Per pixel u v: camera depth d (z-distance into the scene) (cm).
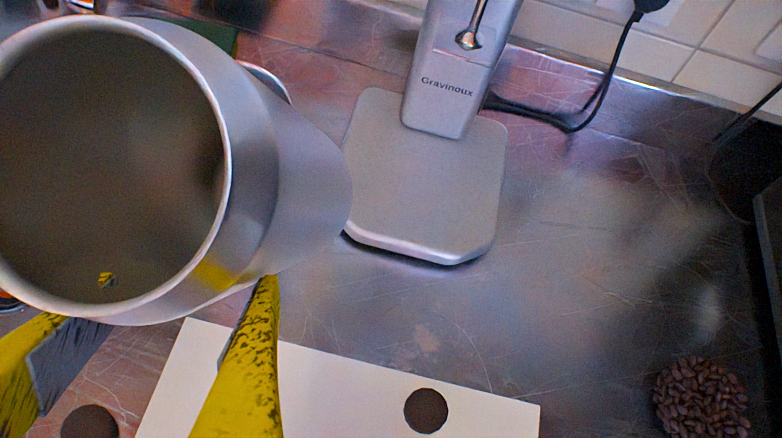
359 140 61.6
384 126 63.3
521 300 58.5
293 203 13.8
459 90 57.0
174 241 20.9
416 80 57.3
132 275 16.3
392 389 51.1
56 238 14.4
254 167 11.5
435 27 51.6
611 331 58.5
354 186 58.3
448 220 58.3
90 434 43.6
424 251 56.3
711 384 53.9
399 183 59.6
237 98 11.5
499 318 56.9
